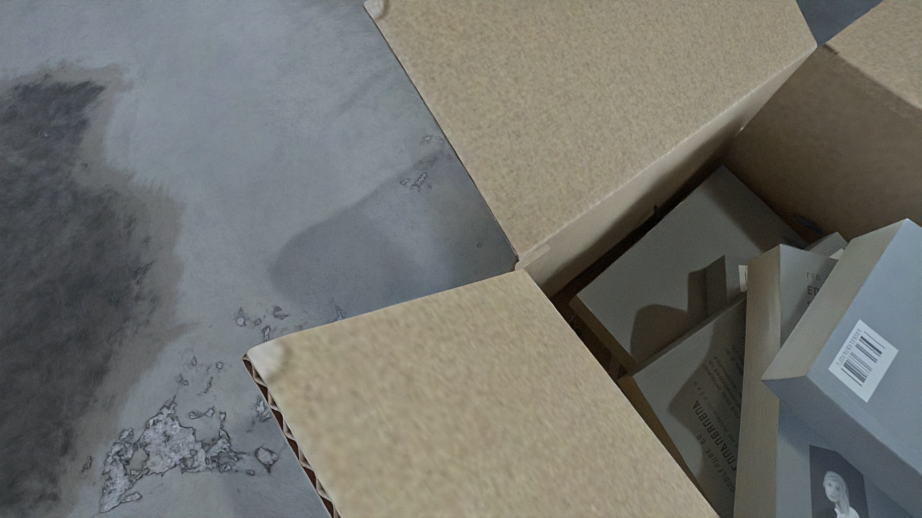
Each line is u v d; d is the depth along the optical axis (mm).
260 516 334
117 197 462
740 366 231
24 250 438
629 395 252
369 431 90
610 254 414
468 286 153
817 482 176
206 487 343
